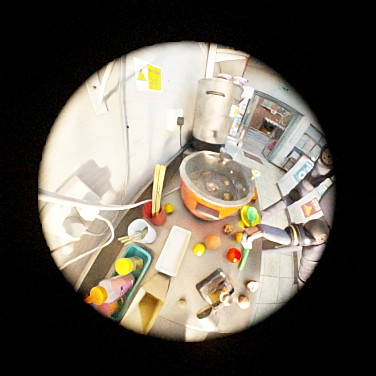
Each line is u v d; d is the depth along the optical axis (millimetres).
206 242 267
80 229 88
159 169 231
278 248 371
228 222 356
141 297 127
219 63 283
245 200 206
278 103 1355
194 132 438
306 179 226
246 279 207
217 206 206
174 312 141
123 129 143
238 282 203
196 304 162
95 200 127
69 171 81
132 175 248
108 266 184
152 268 227
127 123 155
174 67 149
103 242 168
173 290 189
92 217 111
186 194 262
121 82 84
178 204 394
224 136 395
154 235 275
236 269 235
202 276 223
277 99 1237
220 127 349
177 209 378
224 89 212
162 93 189
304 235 104
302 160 1103
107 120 110
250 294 168
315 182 182
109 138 134
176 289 192
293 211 1168
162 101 210
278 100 1257
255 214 358
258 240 302
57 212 58
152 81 135
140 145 229
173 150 444
